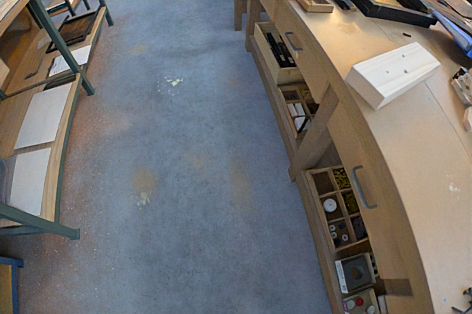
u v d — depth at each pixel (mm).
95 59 1500
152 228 988
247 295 875
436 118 398
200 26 1654
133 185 1072
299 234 991
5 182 810
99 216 999
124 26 1693
